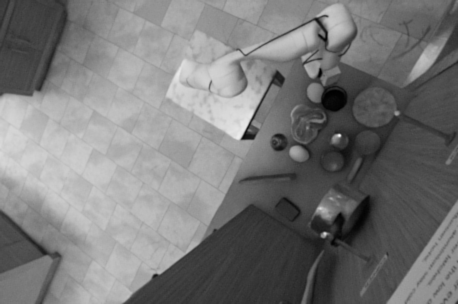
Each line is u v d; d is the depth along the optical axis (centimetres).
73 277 294.5
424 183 52.5
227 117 151.7
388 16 197.4
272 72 143.5
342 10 77.5
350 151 122.1
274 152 132.5
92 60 279.7
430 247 38.0
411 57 193.6
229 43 234.5
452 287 29.5
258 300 74.2
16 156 316.5
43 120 302.3
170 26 251.5
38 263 277.5
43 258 285.2
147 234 264.5
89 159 284.0
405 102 115.1
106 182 278.0
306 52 81.6
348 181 121.4
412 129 84.6
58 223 299.2
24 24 254.9
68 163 292.8
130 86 266.4
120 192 273.0
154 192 260.9
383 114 116.3
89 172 284.4
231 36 233.8
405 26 194.3
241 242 97.8
